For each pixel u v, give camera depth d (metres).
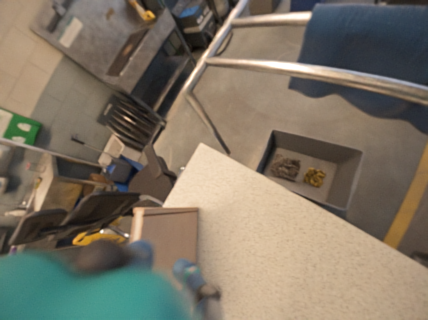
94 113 1.668
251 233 0.320
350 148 0.707
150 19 1.255
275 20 0.209
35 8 0.912
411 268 0.174
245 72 1.501
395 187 0.709
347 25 0.151
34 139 1.260
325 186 0.902
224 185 0.385
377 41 0.143
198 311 0.055
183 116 1.781
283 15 0.200
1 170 1.142
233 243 0.333
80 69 1.361
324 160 0.943
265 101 1.296
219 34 0.259
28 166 1.255
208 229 0.373
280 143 1.063
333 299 0.216
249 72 1.475
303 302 0.237
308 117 1.074
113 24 1.359
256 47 1.523
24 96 1.122
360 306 0.194
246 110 1.370
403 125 0.749
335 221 0.250
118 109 1.854
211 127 0.388
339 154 0.803
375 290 0.191
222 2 1.732
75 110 1.500
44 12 0.954
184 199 0.435
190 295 0.068
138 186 1.157
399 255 0.187
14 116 1.116
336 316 0.206
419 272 0.167
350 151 0.727
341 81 0.143
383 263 0.196
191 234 0.355
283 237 0.287
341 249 0.233
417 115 0.178
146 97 1.911
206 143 1.495
